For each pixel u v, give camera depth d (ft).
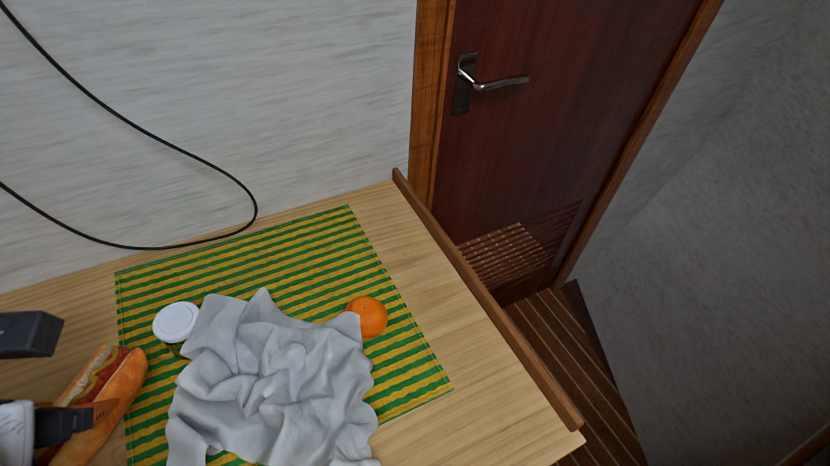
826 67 3.273
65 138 1.636
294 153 2.171
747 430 3.462
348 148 2.310
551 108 2.891
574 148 3.378
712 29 3.093
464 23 2.107
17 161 1.615
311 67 1.891
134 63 1.567
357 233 2.309
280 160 2.161
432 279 2.133
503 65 2.419
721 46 3.307
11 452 0.843
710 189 4.280
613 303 4.961
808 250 3.402
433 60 2.121
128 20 1.468
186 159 1.923
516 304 5.257
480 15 2.117
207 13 1.562
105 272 2.062
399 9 1.891
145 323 1.889
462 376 1.803
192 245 2.200
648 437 4.174
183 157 1.910
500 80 2.266
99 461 1.522
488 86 2.246
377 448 1.598
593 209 4.308
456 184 2.996
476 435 1.647
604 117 3.265
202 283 2.043
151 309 1.937
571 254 4.837
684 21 2.895
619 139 3.605
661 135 3.885
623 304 4.835
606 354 4.861
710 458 3.646
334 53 1.895
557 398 1.669
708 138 4.414
